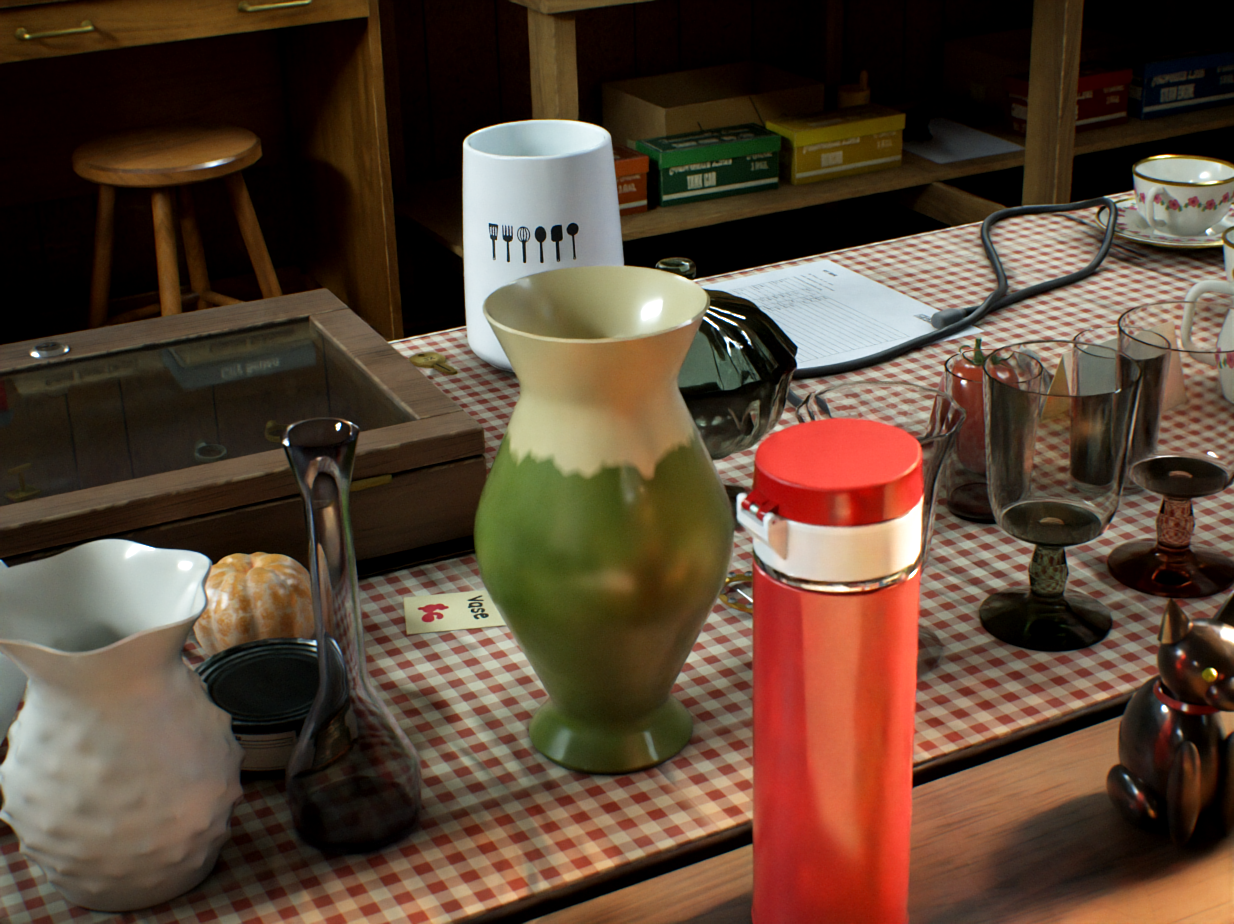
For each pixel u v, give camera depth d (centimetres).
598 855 89.8
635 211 358.9
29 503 107.2
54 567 87.6
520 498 90.1
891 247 169.7
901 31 427.5
